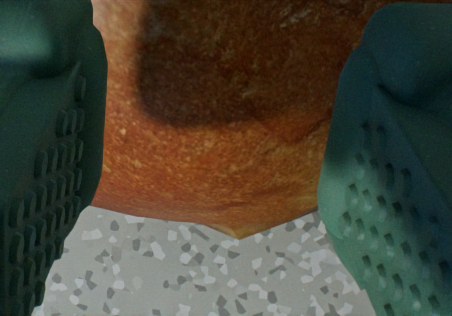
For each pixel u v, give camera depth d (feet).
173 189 0.502
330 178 0.379
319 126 0.488
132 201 0.526
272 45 0.458
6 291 0.290
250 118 0.467
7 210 0.276
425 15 0.343
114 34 0.446
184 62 0.449
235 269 0.684
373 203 0.340
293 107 0.467
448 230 0.282
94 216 0.703
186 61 0.449
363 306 0.665
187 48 0.446
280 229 0.666
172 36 0.444
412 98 0.333
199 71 0.451
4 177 0.283
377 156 0.343
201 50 0.447
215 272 0.689
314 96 0.468
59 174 0.344
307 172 0.501
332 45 0.470
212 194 0.502
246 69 0.456
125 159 0.492
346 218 0.373
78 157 0.364
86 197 0.388
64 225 0.369
